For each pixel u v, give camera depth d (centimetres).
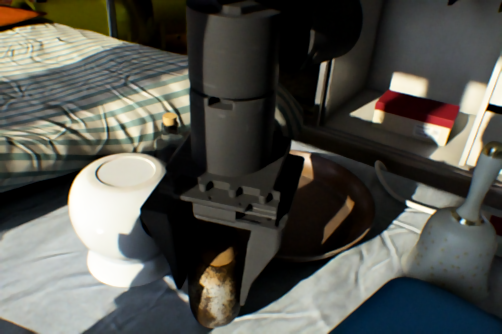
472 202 36.8
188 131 55.4
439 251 37.8
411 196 53.0
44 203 47.1
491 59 188.9
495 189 146.1
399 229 47.2
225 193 27.4
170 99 55.7
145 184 34.6
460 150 169.1
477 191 36.1
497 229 44.5
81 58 68.4
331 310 36.9
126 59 65.9
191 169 28.4
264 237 27.1
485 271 37.8
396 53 209.9
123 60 65.6
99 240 33.9
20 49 71.5
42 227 43.6
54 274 38.3
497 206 151.1
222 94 24.6
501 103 143.2
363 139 171.8
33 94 56.3
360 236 40.9
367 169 58.1
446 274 37.9
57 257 40.1
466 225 37.1
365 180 55.5
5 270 38.3
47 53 70.4
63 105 51.9
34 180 42.6
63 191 49.3
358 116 191.5
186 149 30.3
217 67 23.7
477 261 36.8
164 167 37.2
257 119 26.1
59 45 73.4
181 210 30.3
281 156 30.3
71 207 34.7
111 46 71.6
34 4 206.5
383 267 41.9
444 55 198.5
